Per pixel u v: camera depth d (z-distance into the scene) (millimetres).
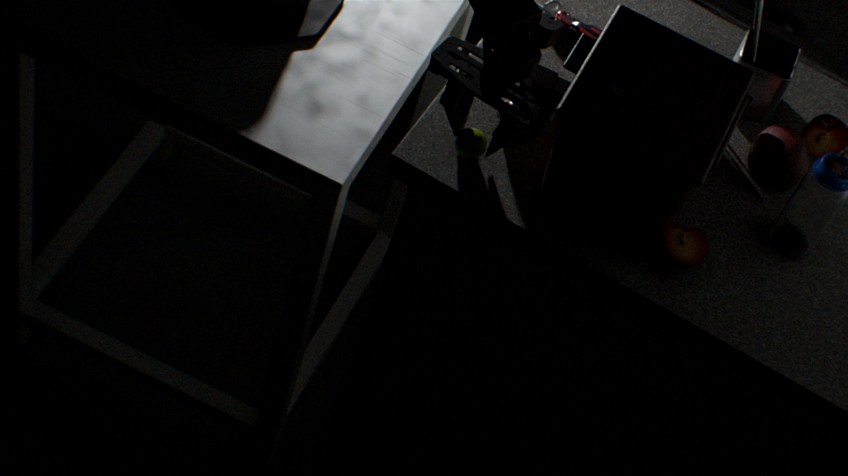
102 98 2852
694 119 1696
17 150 2091
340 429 2244
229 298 2672
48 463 2408
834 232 1896
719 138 1689
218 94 1925
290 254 2760
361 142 1941
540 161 1836
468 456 2143
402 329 2008
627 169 1678
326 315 2545
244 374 2593
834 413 1751
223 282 2688
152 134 2666
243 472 2487
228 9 2000
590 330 1841
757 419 1817
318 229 1972
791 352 1767
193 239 2724
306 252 2016
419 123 1820
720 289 1794
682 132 1679
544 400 1977
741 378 1780
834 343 1792
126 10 1965
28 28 1906
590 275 1774
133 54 1926
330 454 2304
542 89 1740
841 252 1879
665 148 1658
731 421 1841
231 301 2670
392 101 1995
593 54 1713
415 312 1970
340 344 2677
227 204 2787
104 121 2822
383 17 2078
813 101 2024
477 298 1894
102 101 2848
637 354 1833
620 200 1722
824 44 2356
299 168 1900
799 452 1824
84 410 2477
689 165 1653
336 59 2011
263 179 2689
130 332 2582
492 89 1722
